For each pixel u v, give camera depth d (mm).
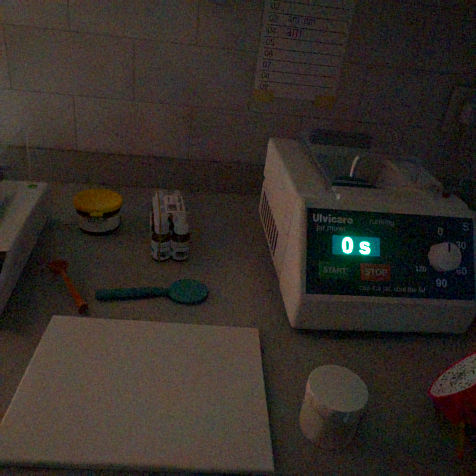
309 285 519
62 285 583
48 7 702
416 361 537
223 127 822
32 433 391
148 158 833
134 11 715
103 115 793
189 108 800
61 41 728
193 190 873
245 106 807
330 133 708
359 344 552
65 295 567
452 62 799
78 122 795
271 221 671
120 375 456
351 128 845
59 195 795
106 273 616
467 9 757
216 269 654
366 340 559
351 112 829
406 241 542
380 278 528
